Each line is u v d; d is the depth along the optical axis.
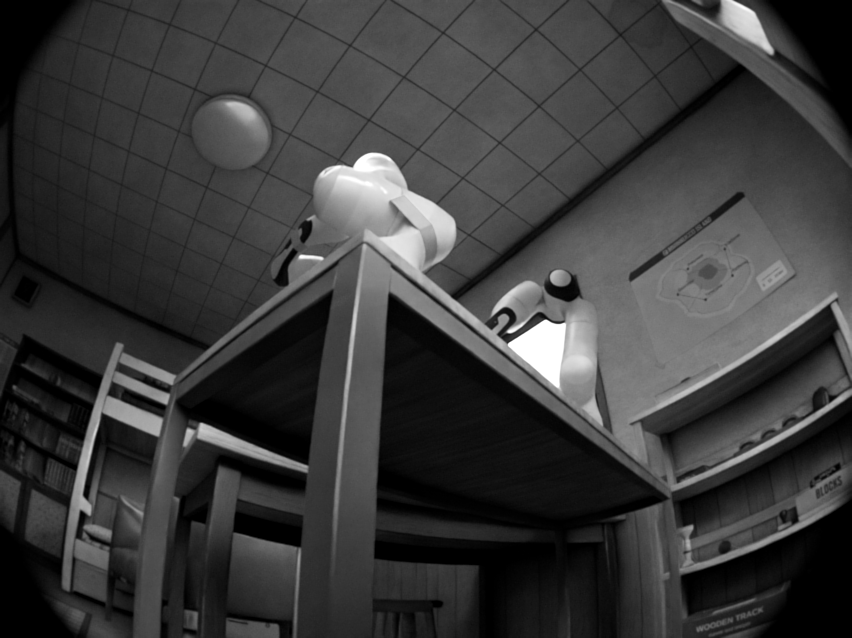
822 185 1.070
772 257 1.270
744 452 0.962
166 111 1.920
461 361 0.375
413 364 0.431
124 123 1.925
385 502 0.981
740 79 1.538
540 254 2.566
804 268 1.120
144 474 2.819
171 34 1.548
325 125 2.101
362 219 0.666
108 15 1.334
